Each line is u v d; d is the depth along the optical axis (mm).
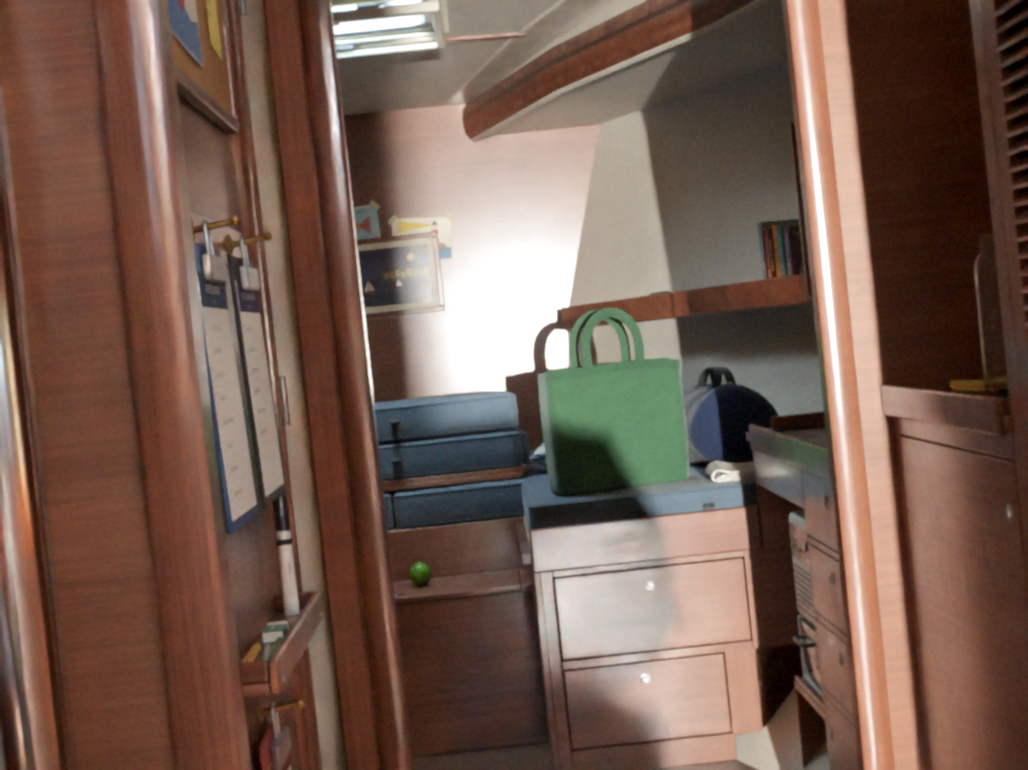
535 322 6068
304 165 2726
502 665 4476
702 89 5408
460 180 6052
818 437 3682
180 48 1515
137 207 1298
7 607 1220
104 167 1309
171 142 1301
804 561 3655
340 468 2737
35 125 1308
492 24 4779
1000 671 2334
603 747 4097
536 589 4082
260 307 1880
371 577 2790
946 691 2642
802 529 3642
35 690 1227
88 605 1316
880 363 2810
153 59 1296
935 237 2808
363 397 2783
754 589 4092
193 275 1334
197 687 1307
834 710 3362
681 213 5406
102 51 1296
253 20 2777
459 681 4475
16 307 1237
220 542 1328
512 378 6071
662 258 5475
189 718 1308
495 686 4477
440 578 4749
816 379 4584
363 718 2747
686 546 4073
